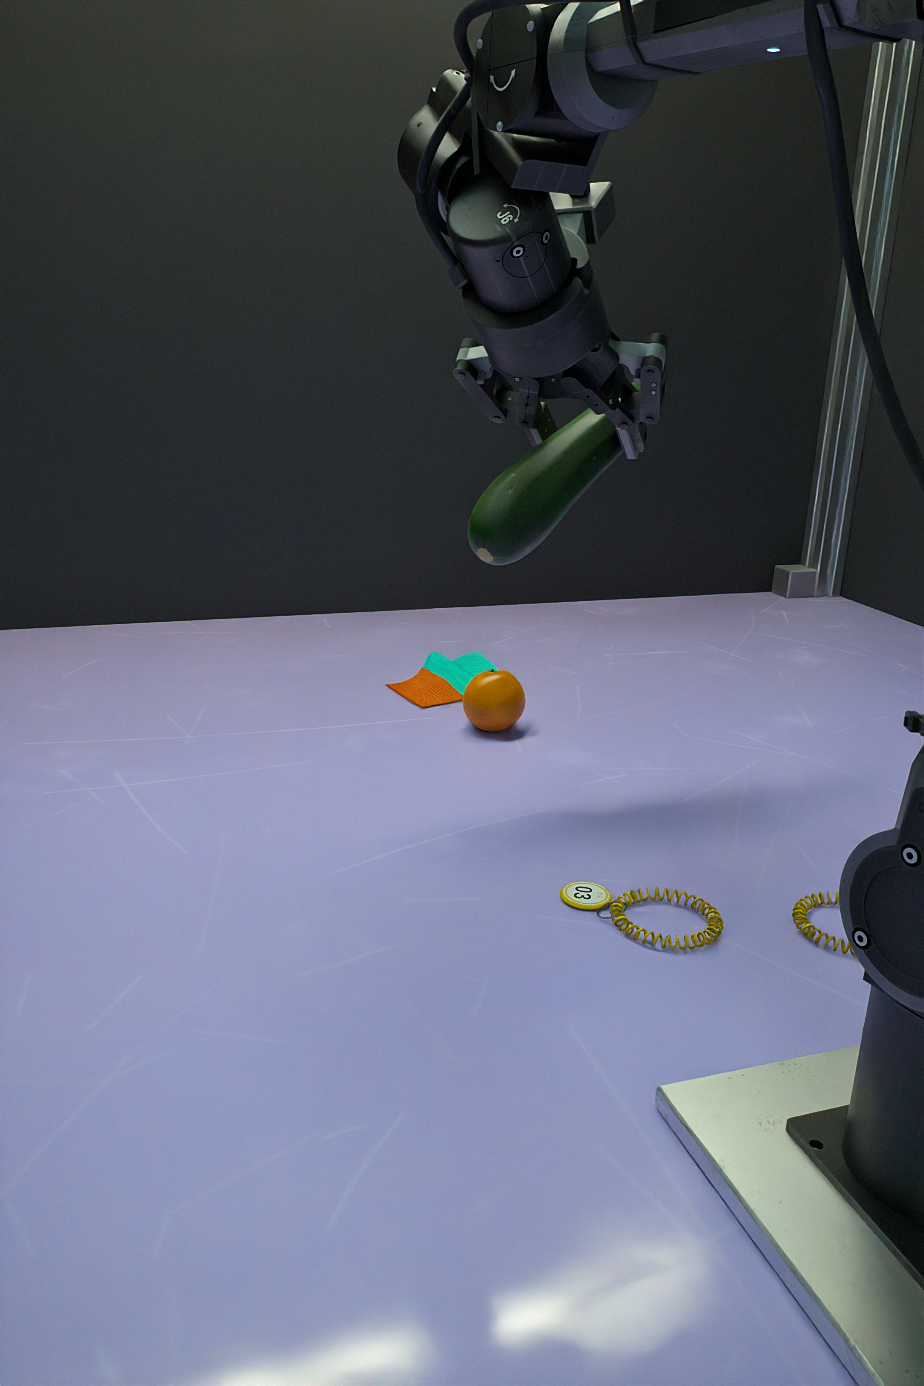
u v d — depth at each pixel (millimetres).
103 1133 439
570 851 690
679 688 1013
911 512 1264
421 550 1237
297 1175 421
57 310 1043
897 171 1232
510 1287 375
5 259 1016
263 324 1107
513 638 1156
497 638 1153
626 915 617
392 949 575
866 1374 339
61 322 1048
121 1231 393
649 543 1328
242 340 1105
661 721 925
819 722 936
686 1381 344
